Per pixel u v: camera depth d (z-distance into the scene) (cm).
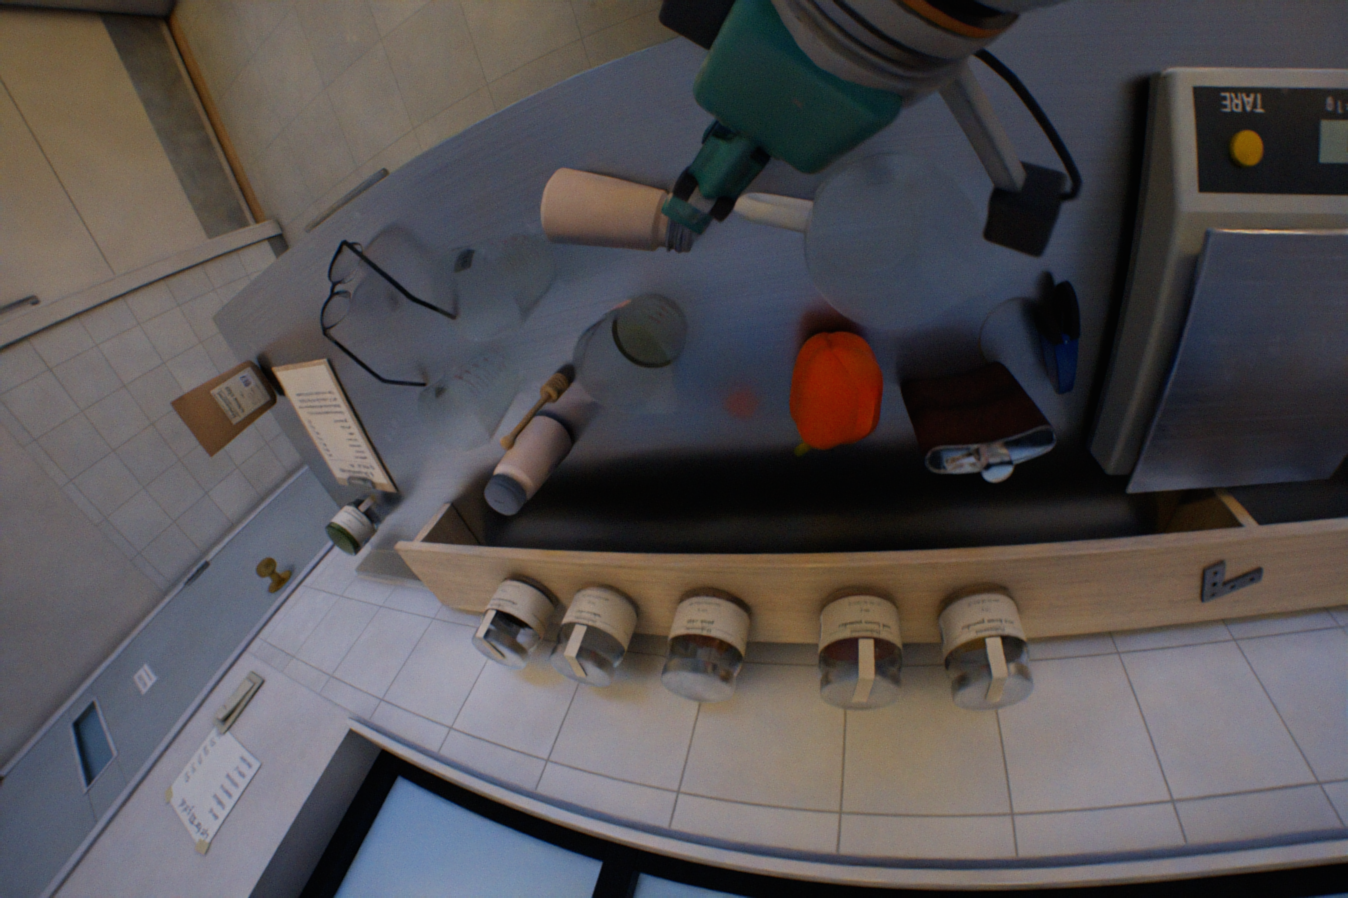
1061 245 23.8
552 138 28.4
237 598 81.3
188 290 102.1
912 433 36.8
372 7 78.5
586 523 55.5
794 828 30.9
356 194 43.4
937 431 27.5
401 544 54.5
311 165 112.8
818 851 28.9
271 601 76.6
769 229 29.6
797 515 46.2
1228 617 27.1
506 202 32.4
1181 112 14.0
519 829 41.0
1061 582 30.3
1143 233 19.8
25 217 59.1
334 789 43.7
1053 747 28.4
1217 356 18.0
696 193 16.8
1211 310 16.7
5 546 55.5
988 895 25.4
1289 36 10.3
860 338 30.2
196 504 107.3
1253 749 19.8
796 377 31.7
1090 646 33.7
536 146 29.0
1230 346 17.3
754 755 37.3
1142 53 14.6
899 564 33.5
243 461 124.4
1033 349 29.0
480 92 92.8
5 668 51.7
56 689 61.4
